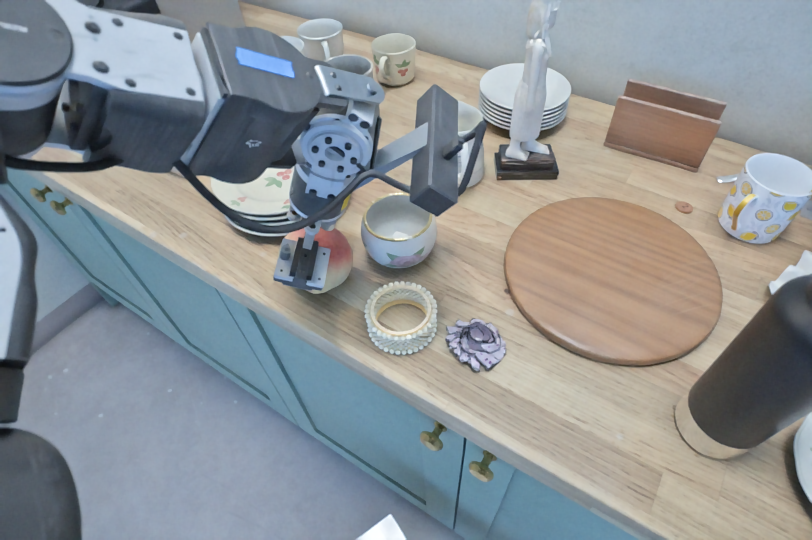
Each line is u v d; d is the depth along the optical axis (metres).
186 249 0.618
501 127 0.774
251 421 1.414
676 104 0.692
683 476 0.430
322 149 0.365
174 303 1.082
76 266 1.510
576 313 0.526
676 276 0.555
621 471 0.434
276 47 0.308
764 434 0.380
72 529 0.182
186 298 0.979
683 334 0.506
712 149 0.730
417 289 0.528
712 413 0.400
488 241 0.617
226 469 1.327
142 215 0.661
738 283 0.567
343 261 0.532
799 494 0.418
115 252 1.024
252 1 1.107
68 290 1.589
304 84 0.311
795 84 0.650
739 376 0.359
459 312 0.549
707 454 0.435
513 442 0.454
